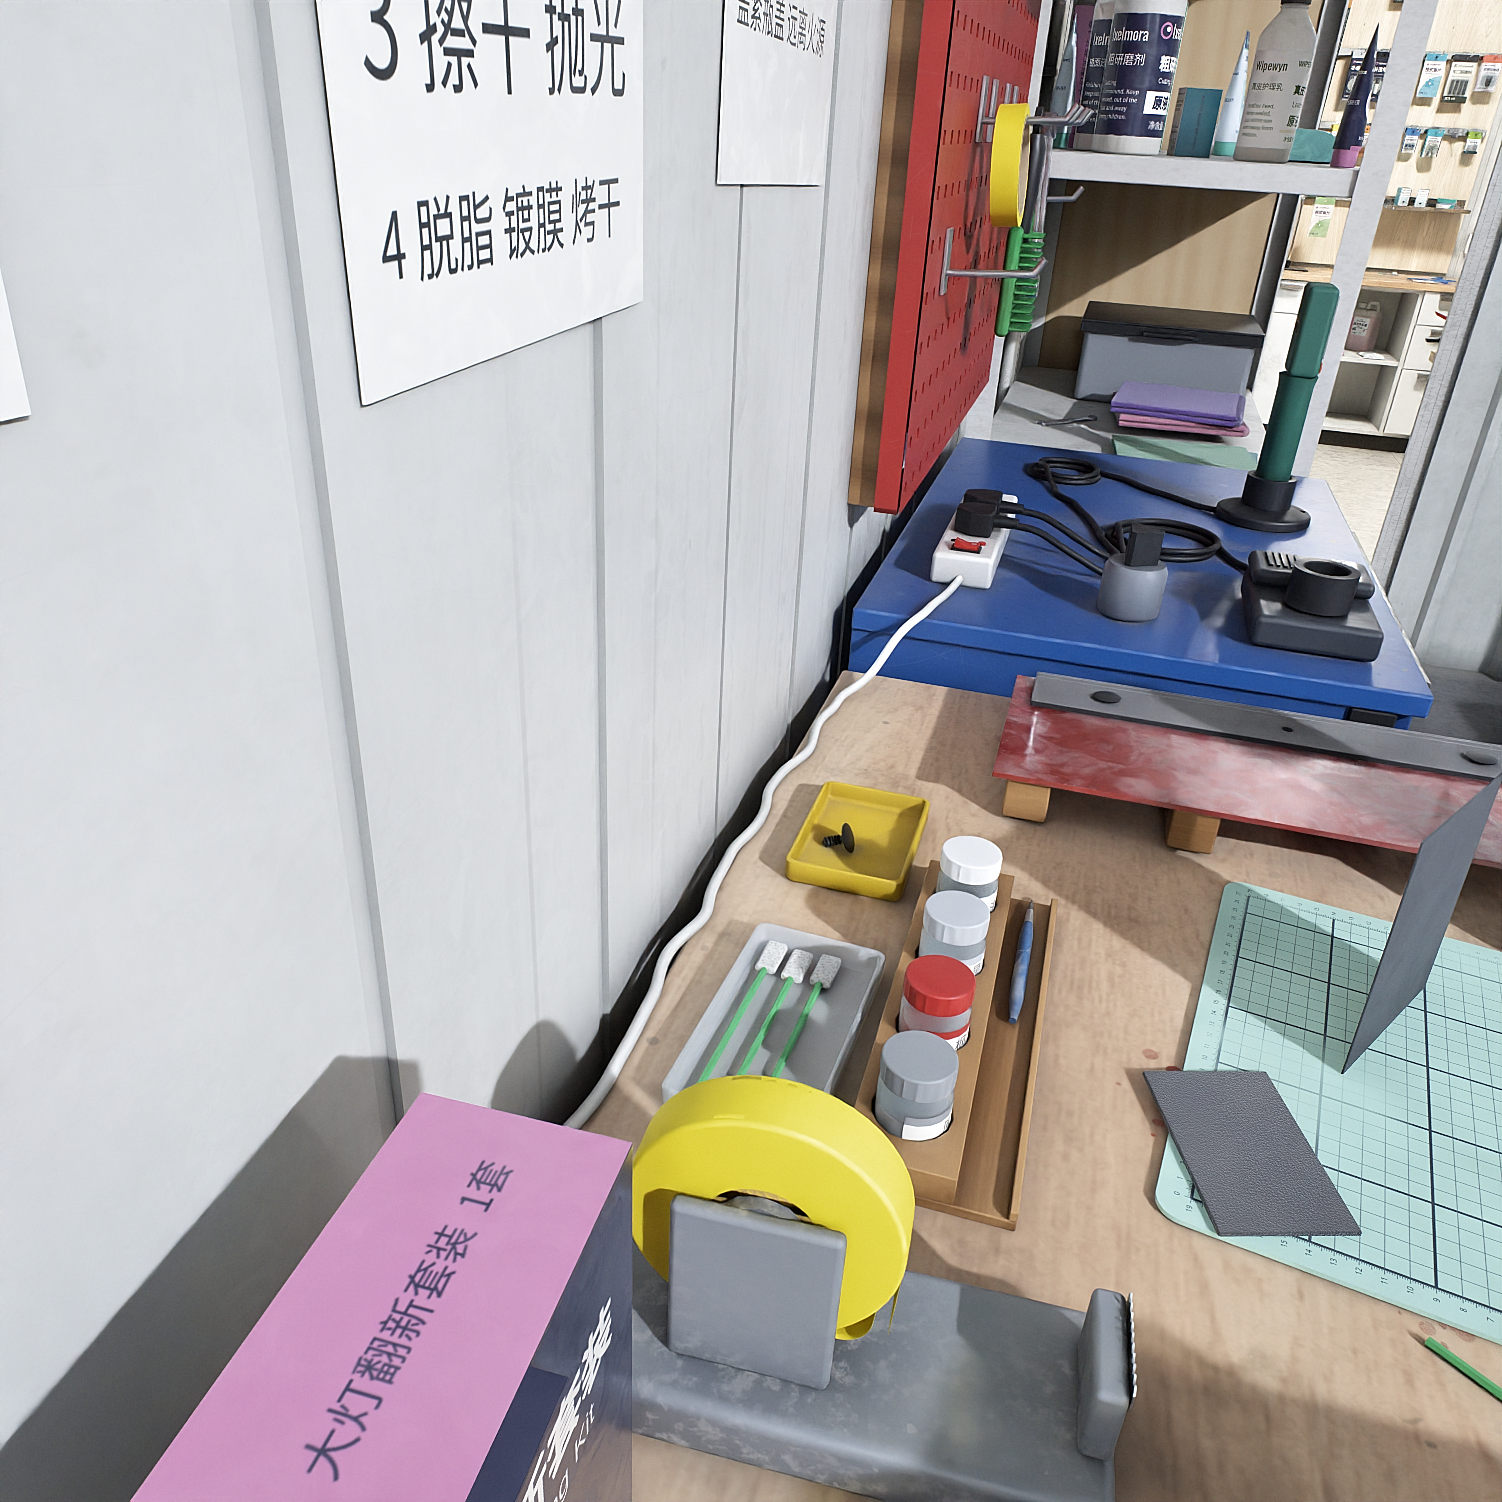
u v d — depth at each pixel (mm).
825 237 797
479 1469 233
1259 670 960
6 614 233
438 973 440
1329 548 1257
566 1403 287
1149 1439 441
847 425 975
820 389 860
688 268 559
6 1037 251
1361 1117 588
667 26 486
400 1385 247
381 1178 294
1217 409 1865
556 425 453
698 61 525
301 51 284
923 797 852
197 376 270
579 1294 282
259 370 289
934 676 1049
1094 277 2315
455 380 377
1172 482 1464
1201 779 812
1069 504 1355
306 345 307
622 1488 366
